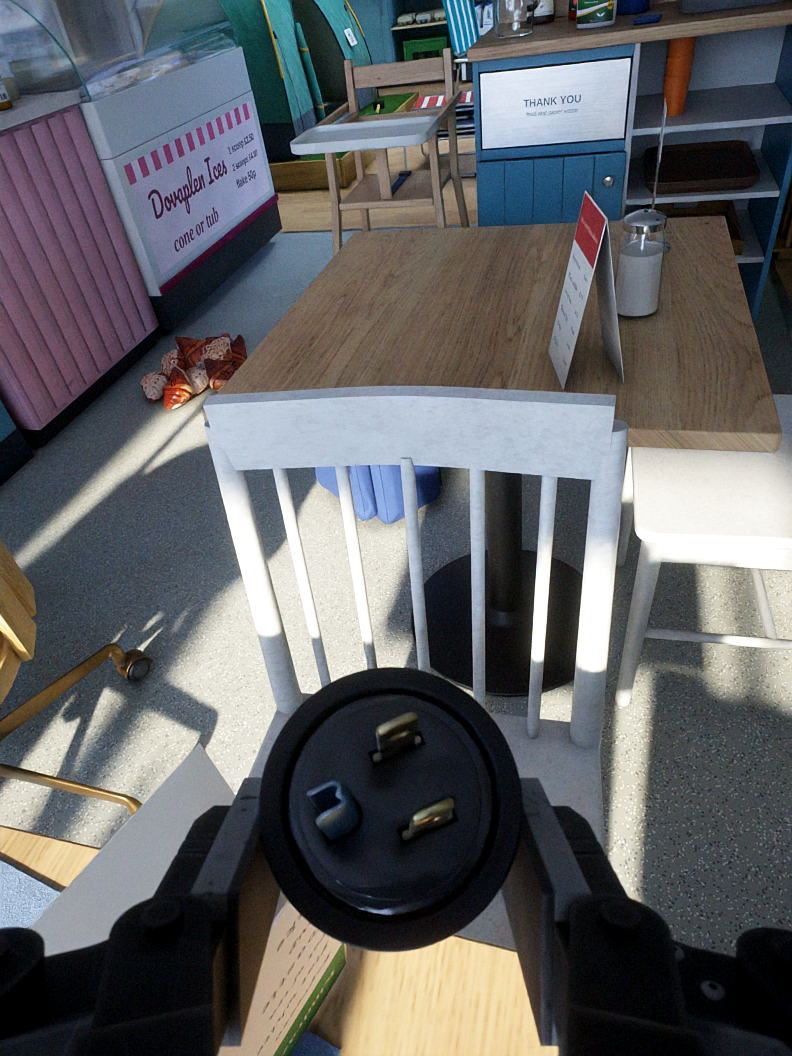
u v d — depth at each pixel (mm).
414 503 673
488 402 585
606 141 2016
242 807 116
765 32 2134
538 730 800
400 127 1992
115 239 2571
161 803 273
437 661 1456
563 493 1844
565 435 583
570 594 1549
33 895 446
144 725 1436
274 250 3685
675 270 1068
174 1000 74
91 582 1802
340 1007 380
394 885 104
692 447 757
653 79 2278
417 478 1771
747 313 932
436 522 1817
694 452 1176
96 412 2522
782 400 1261
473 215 3722
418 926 101
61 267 2329
